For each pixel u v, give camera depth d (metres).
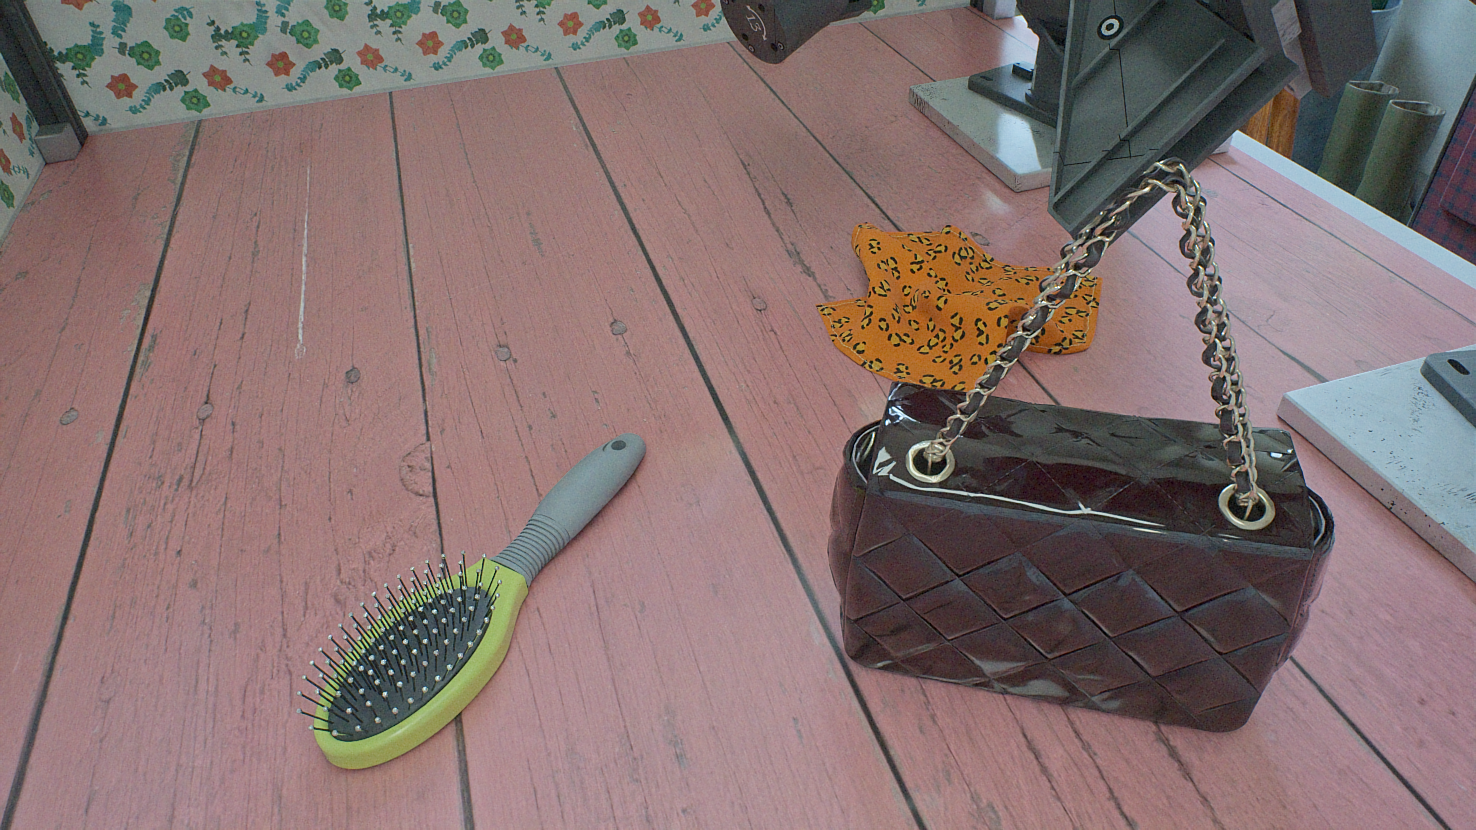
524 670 0.476
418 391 0.650
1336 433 0.559
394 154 0.936
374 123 0.995
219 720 0.461
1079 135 0.312
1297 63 0.316
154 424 0.634
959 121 0.904
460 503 0.567
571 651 0.484
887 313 0.665
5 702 0.473
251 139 0.976
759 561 0.524
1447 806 0.406
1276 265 0.728
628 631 0.492
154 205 0.873
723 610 0.499
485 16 1.043
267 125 1.002
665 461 0.588
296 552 0.542
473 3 1.032
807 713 0.452
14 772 0.444
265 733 0.455
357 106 1.032
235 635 0.499
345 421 0.629
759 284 0.735
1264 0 0.274
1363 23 0.300
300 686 0.474
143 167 0.936
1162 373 0.634
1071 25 0.309
